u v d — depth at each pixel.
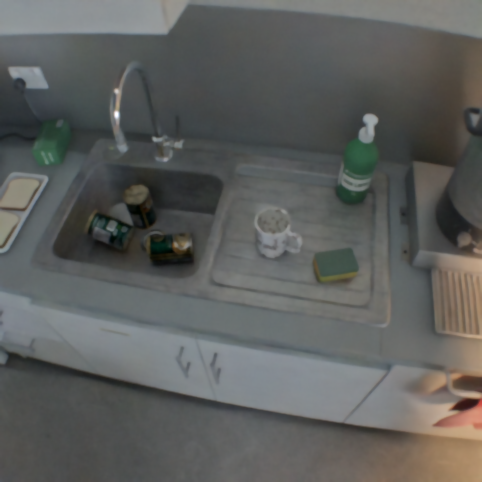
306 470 1.512
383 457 1.526
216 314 0.923
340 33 0.895
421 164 1.080
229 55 1.000
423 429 1.401
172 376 1.386
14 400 1.675
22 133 1.309
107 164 1.210
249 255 1.014
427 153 1.122
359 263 0.994
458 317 0.881
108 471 1.518
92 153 1.229
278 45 0.952
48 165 1.212
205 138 1.249
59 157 1.190
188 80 1.085
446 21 0.820
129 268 1.196
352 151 0.969
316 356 1.001
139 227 1.263
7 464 1.521
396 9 0.827
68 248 1.119
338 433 1.588
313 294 0.950
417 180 1.046
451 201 0.881
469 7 0.781
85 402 1.676
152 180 1.230
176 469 1.524
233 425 1.619
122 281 0.971
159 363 1.286
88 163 1.206
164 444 1.579
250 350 1.024
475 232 0.850
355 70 0.965
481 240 0.858
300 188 1.134
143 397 1.689
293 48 0.951
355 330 0.892
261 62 1.000
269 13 0.889
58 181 1.172
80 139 1.275
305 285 0.964
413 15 0.829
